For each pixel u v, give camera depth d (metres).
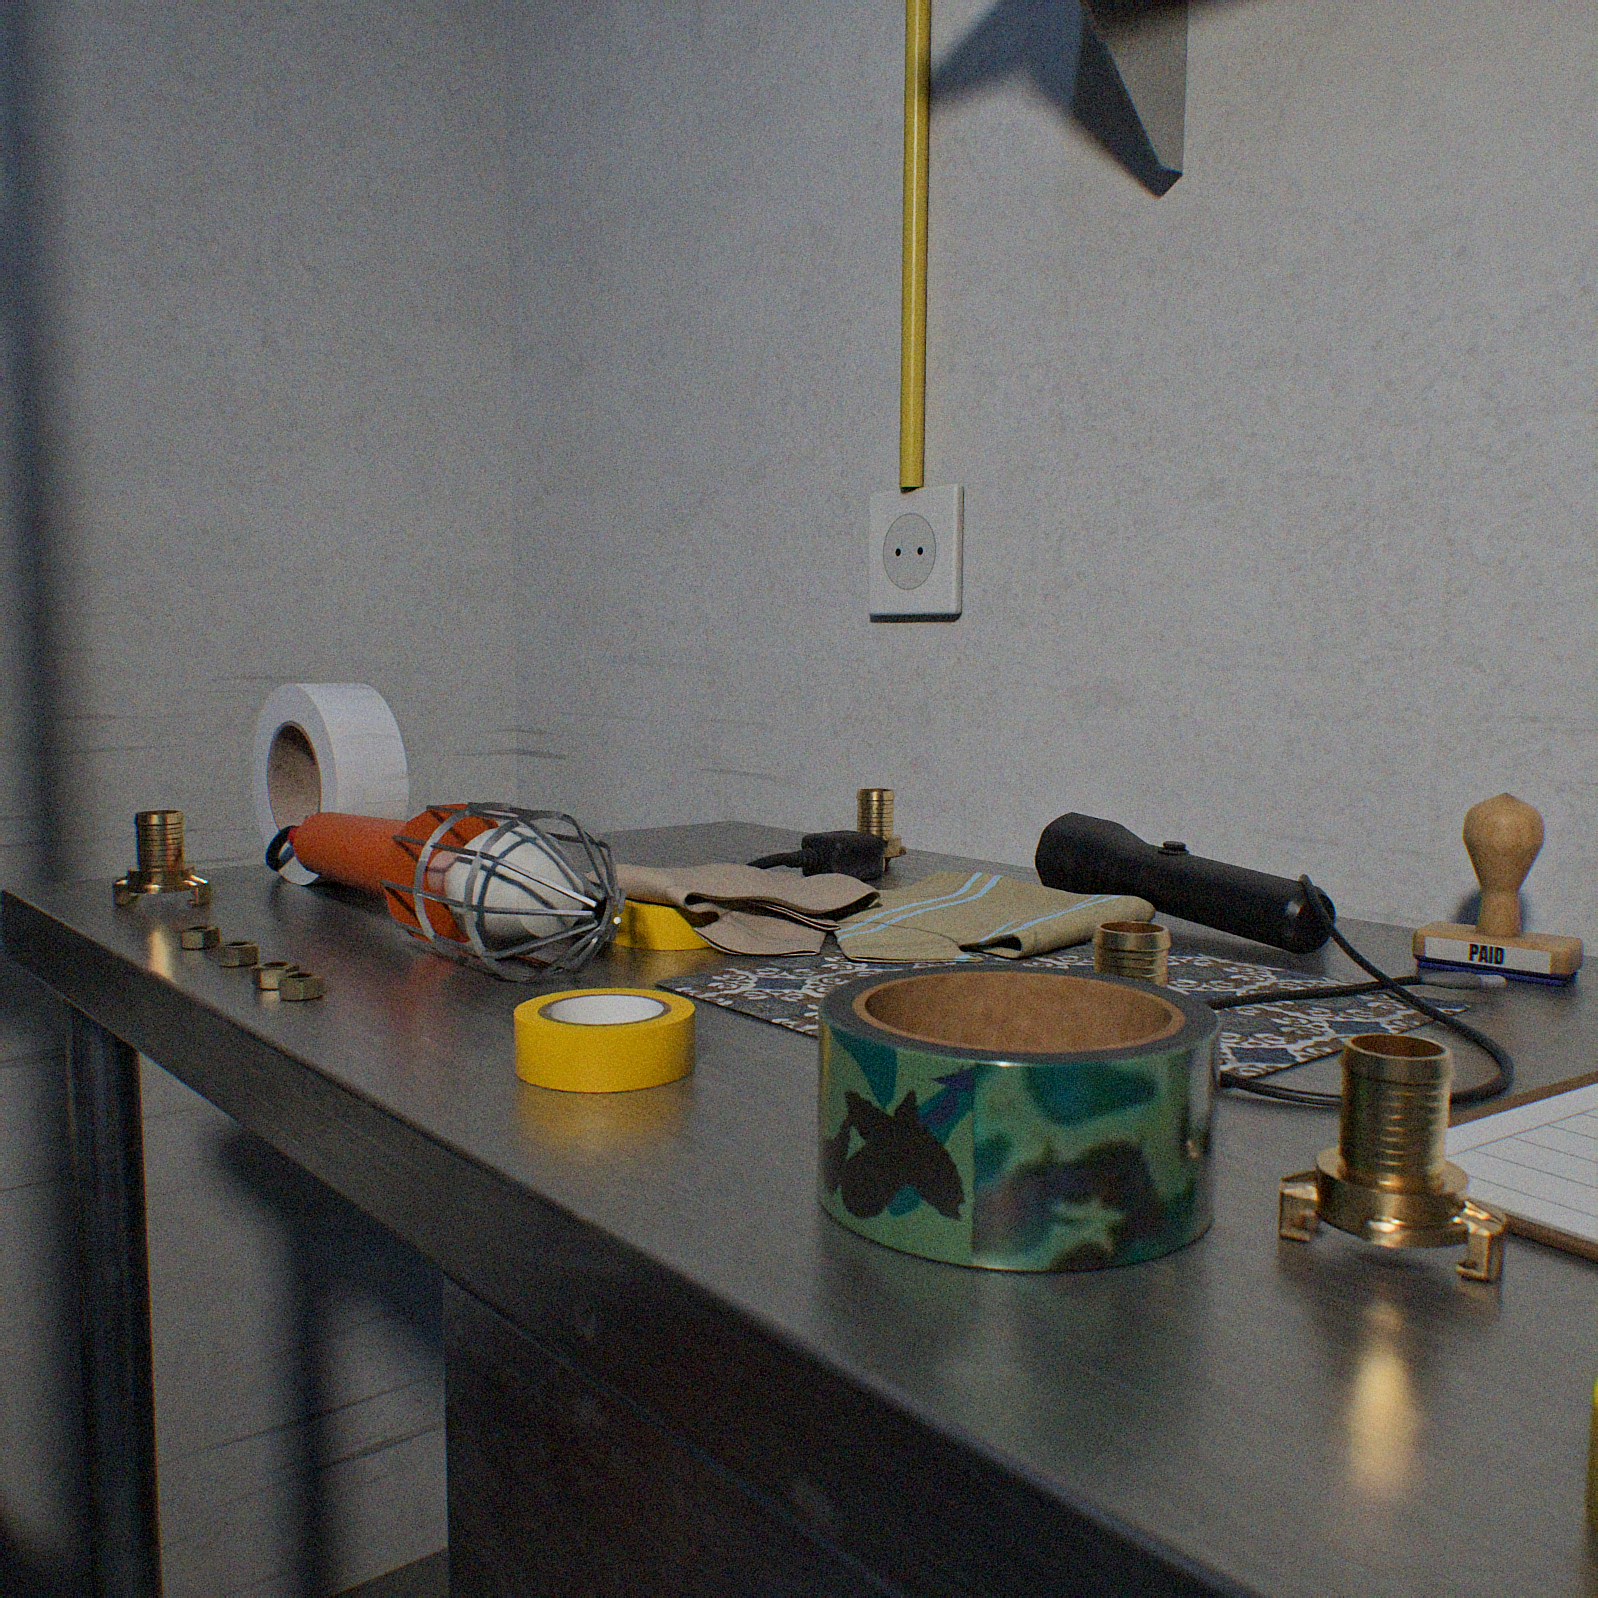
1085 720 0.889
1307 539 0.769
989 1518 0.257
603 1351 0.353
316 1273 1.339
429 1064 0.486
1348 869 0.764
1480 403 0.696
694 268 1.158
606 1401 0.365
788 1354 0.298
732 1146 0.409
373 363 1.300
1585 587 0.666
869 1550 0.282
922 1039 0.341
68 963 0.720
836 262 1.032
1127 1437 0.260
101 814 1.187
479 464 1.374
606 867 0.629
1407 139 0.715
